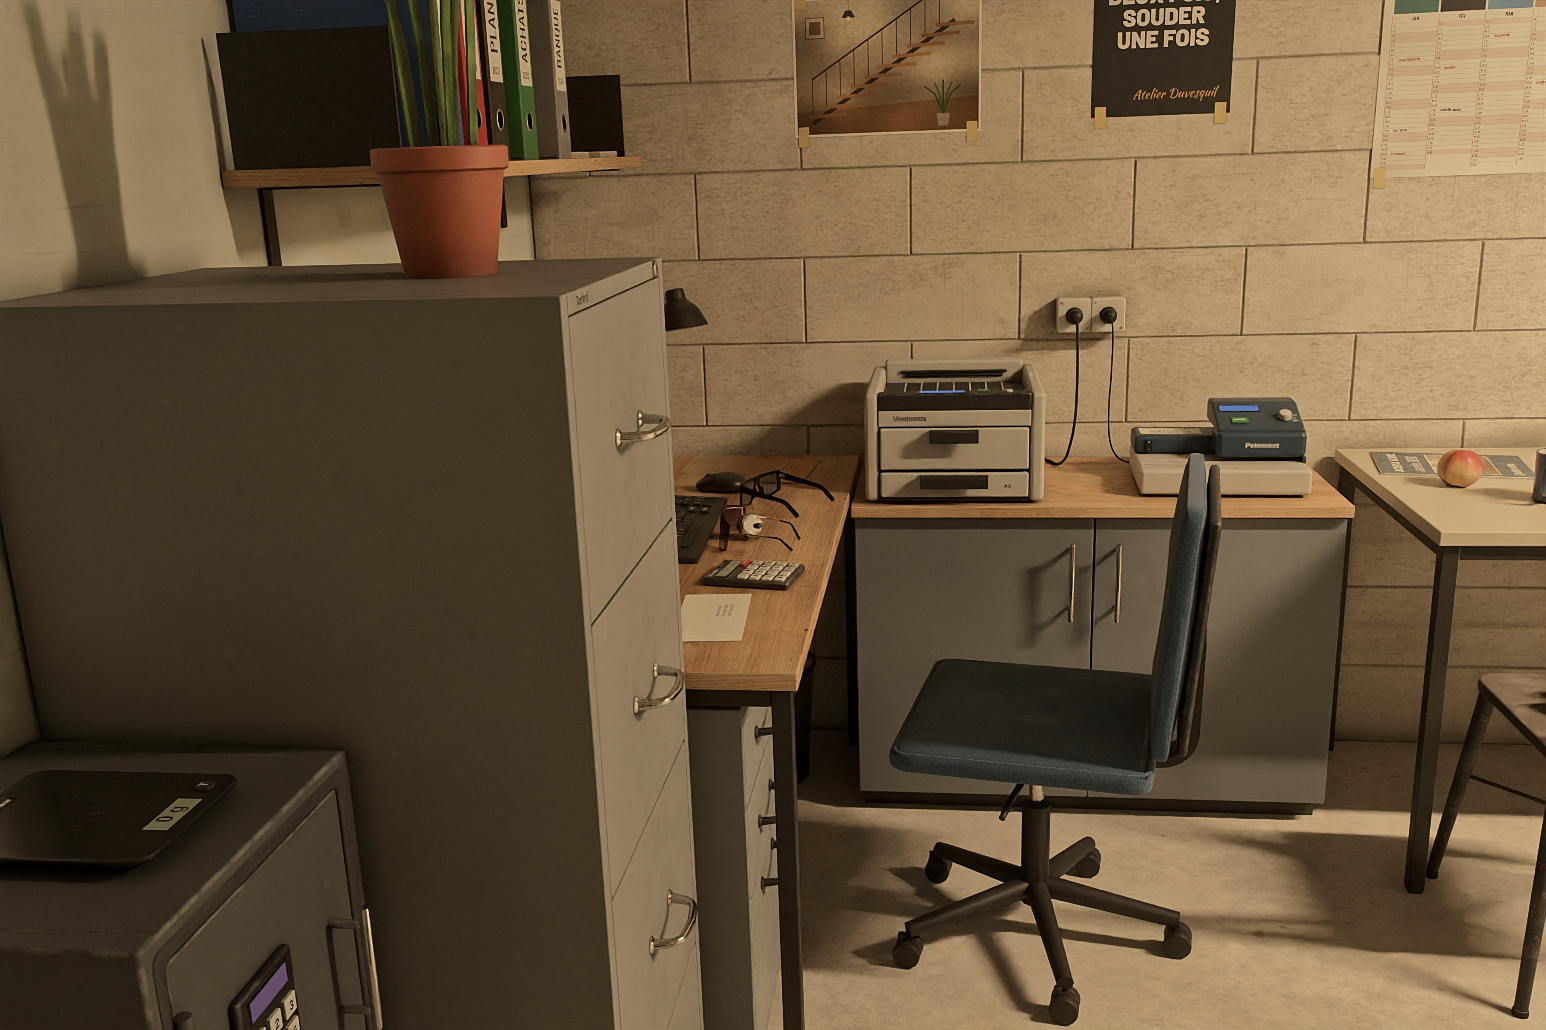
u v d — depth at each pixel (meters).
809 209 3.139
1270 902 2.640
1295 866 2.766
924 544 2.861
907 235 3.127
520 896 1.464
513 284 1.414
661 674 1.681
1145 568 2.816
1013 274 3.121
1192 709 2.158
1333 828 2.912
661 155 3.148
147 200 1.688
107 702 1.463
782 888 1.998
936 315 3.168
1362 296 3.039
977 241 3.111
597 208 3.200
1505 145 2.920
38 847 1.190
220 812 1.281
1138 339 3.126
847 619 3.304
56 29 1.519
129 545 1.408
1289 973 2.416
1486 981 2.376
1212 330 3.099
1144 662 2.871
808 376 3.245
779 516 2.706
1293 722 2.865
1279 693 2.852
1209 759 2.911
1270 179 2.997
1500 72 2.883
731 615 2.133
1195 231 3.046
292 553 1.387
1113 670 2.884
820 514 2.710
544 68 2.402
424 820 1.453
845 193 3.119
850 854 2.872
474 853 1.456
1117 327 3.073
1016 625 2.884
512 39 2.191
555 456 1.324
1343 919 2.576
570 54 3.113
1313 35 2.909
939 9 2.987
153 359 1.349
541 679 1.391
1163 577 2.816
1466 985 2.367
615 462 1.491
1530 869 2.727
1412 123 2.931
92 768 1.386
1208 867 2.774
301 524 1.377
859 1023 2.318
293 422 1.348
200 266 1.807
